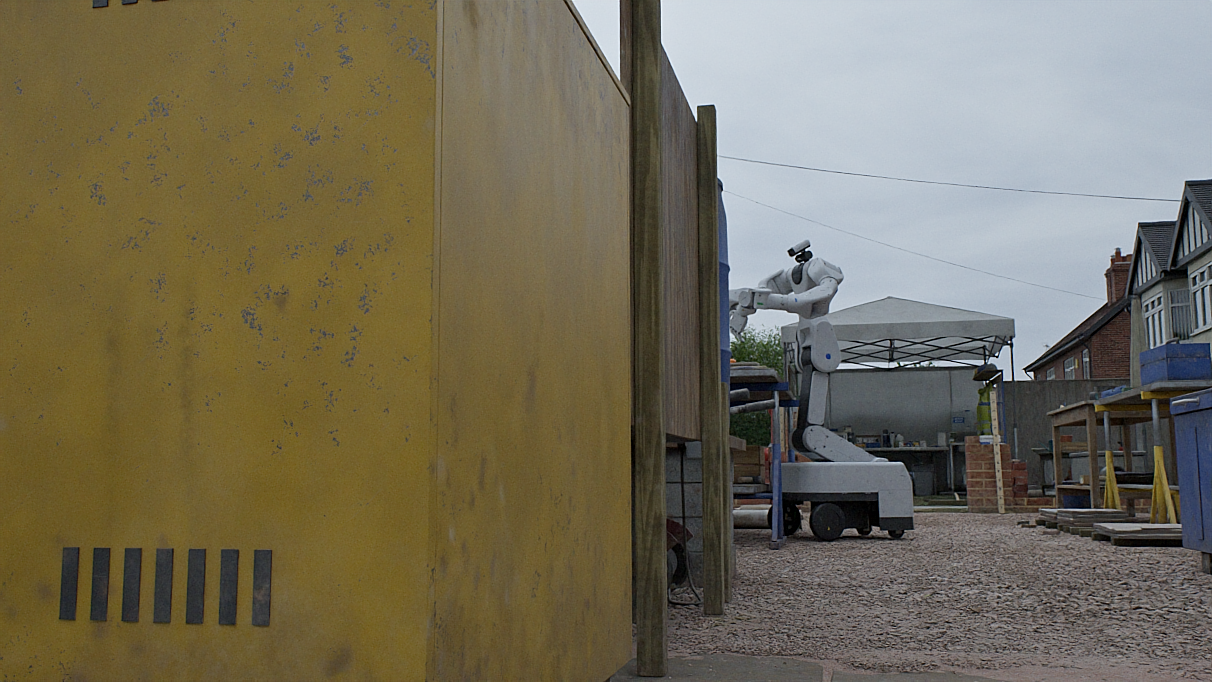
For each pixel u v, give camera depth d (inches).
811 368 217.18
